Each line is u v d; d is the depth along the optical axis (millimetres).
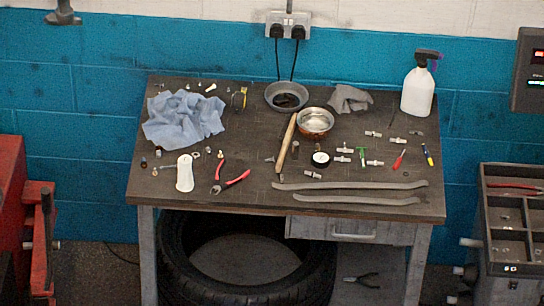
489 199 3964
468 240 4070
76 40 4291
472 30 4182
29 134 4597
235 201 3899
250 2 4148
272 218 4724
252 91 4294
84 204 4830
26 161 4691
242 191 3933
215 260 4658
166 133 4097
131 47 4300
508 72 4295
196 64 4337
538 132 4473
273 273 4624
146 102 4227
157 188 3925
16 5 4203
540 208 3980
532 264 3745
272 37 4156
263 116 4201
